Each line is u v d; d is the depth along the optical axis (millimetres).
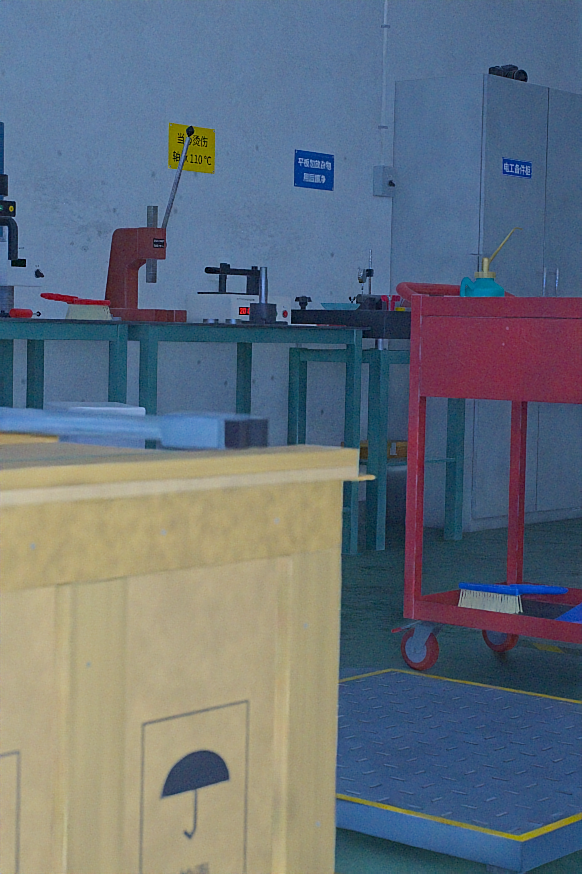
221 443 1449
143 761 1349
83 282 5958
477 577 5729
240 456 1395
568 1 8202
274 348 6734
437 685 3601
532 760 2985
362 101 7066
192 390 6397
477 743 3096
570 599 4325
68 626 1263
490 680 4027
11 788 1249
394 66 7215
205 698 1400
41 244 5806
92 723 1285
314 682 1481
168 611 1362
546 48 8081
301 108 6780
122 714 1309
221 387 6515
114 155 6038
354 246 7077
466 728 3215
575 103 7437
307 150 6821
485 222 6972
